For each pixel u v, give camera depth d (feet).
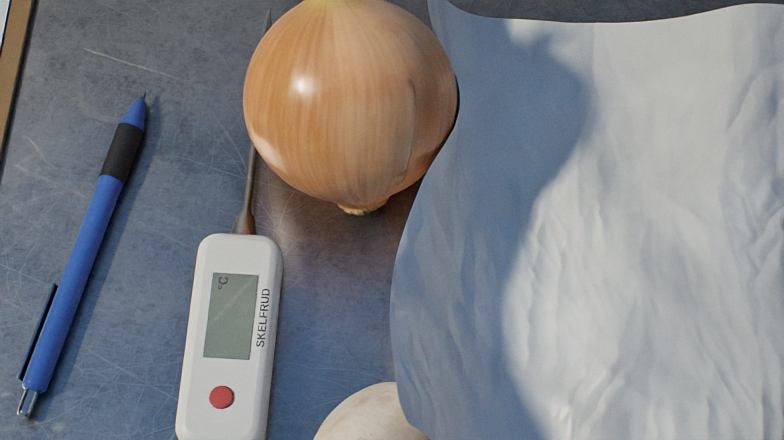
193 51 2.285
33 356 2.064
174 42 2.292
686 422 2.005
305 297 2.121
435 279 2.031
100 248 2.156
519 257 2.131
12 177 2.205
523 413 2.032
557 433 2.019
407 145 2.008
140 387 2.071
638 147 2.163
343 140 1.981
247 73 2.061
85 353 2.093
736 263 2.071
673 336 2.041
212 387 2.014
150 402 2.062
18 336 2.105
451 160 2.089
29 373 2.051
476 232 2.130
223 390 2.007
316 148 1.993
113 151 2.182
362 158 1.996
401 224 2.164
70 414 2.057
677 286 2.062
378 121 1.978
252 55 2.281
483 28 2.281
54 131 2.234
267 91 2.007
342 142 1.983
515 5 2.309
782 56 2.172
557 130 2.198
